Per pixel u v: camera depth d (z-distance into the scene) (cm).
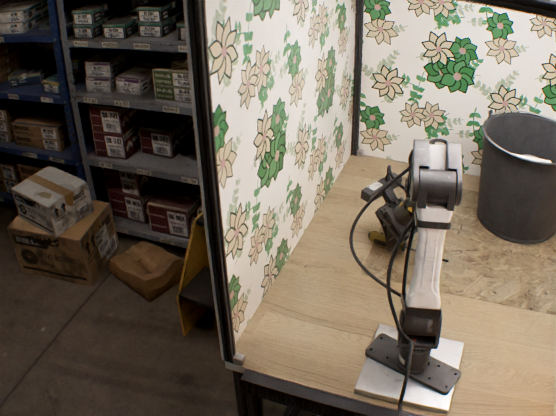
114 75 239.0
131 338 227.3
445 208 103.3
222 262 104.0
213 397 203.1
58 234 239.8
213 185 94.7
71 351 220.1
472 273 140.6
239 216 112.6
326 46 143.8
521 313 127.9
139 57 275.0
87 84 240.4
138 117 258.1
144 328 232.2
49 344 222.7
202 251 226.3
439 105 171.9
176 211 259.3
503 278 138.4
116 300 246.1
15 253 273.1
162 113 265.5
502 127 157.7
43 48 293.2
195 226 217.0
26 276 258.5
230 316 112.7
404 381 104.5
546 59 150.6
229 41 93.6
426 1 156.0
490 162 145.4
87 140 277.3
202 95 86.0
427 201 103.3
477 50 157.9
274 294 136.5
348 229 157.2
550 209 142.3
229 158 103.1
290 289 137.9
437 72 166.5
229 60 95.1
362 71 175.6
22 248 251.1
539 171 135.2
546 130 155.2
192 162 251.9
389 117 180.5
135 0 232.7
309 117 141.9
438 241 103.9
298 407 114.0
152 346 223.9
